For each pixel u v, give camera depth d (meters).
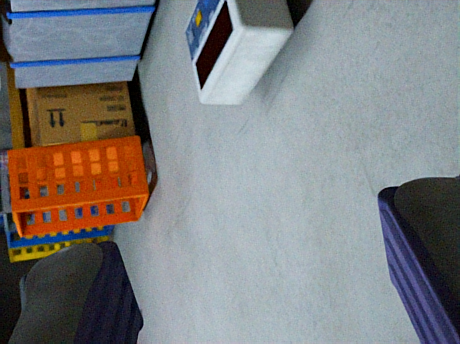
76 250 0.093
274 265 1.130
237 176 1.280
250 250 1.242
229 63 0.973
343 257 0.886
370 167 0.800
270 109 1.091
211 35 1.008
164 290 2.033
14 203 1.882
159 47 1.831
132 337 0.092
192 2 1.481
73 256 0.091
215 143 1.401
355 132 0.828
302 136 0.980
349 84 0.833
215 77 1.020
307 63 0.943
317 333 0.985
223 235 1.399
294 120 1.002
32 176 1.922
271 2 0.911
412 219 0.081
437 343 0.071
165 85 1.799
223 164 1.359
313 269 0.980
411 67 0.703
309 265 0.993
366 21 0.782
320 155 0.927
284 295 1.098
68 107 2.021
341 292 0.900
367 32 0.782
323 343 0.968
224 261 1.407
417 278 0.074
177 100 1.685
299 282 1.034
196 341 1.698
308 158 0.966
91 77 1.993
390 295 0.780
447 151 0.656
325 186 0.920
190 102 1.566
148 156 2.103
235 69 0.992
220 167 1.380
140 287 2.446
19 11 1.596
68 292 0.085
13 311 3.652
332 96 0.879
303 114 0.970
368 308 0.832
